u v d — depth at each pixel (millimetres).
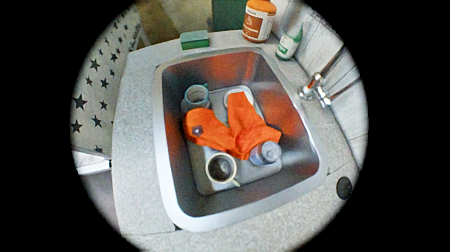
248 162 397
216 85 483
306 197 205
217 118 459
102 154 320
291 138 325
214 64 386
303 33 287
